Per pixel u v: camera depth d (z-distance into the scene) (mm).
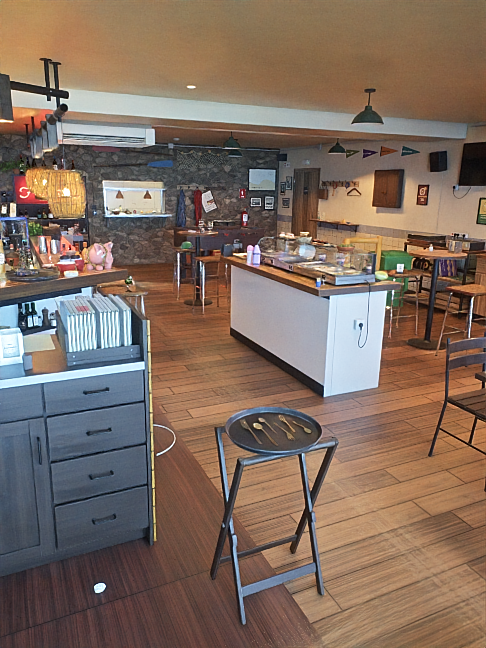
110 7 2634
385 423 3890
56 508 2291
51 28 3022
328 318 4170
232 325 6012
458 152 7360
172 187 11108
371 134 6785
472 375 4918
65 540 2348
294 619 2130
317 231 10833
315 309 4335
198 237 7402
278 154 11759
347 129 6394
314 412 4054
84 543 2414
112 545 2537
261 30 2971
